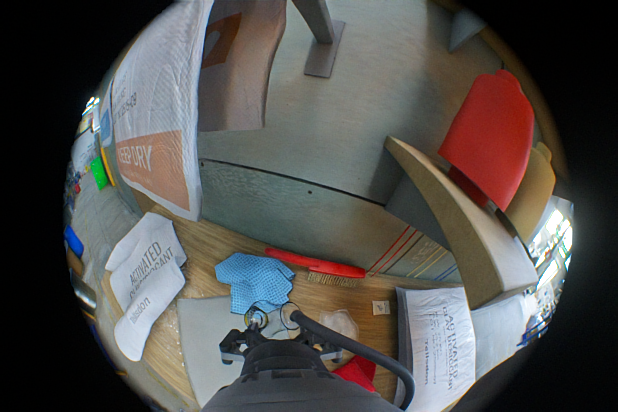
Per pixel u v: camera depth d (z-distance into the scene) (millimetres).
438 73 98
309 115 199
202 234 399
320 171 262
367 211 299
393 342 274
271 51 75
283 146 241
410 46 84
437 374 127
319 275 407
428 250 342
